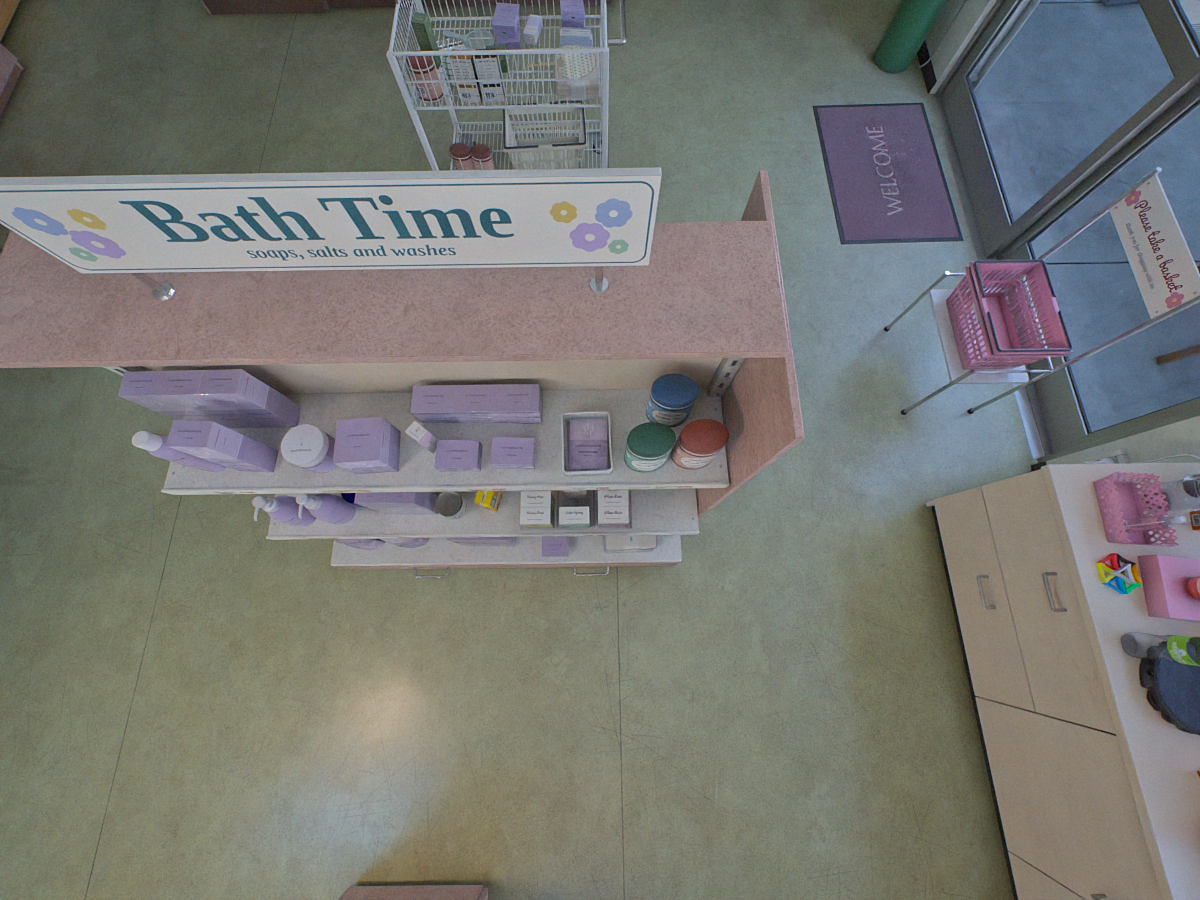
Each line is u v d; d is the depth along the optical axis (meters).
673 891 1.585
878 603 1.837
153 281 0.691
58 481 1.997
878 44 2.679
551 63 1.736
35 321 0.701
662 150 2.475
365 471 0.988
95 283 0.719
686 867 1.604
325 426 1.035
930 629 1.810
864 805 1.650
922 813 1.643
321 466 0.965
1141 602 1.263
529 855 1.616
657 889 1.587
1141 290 1.399
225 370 0.876
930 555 1.887
